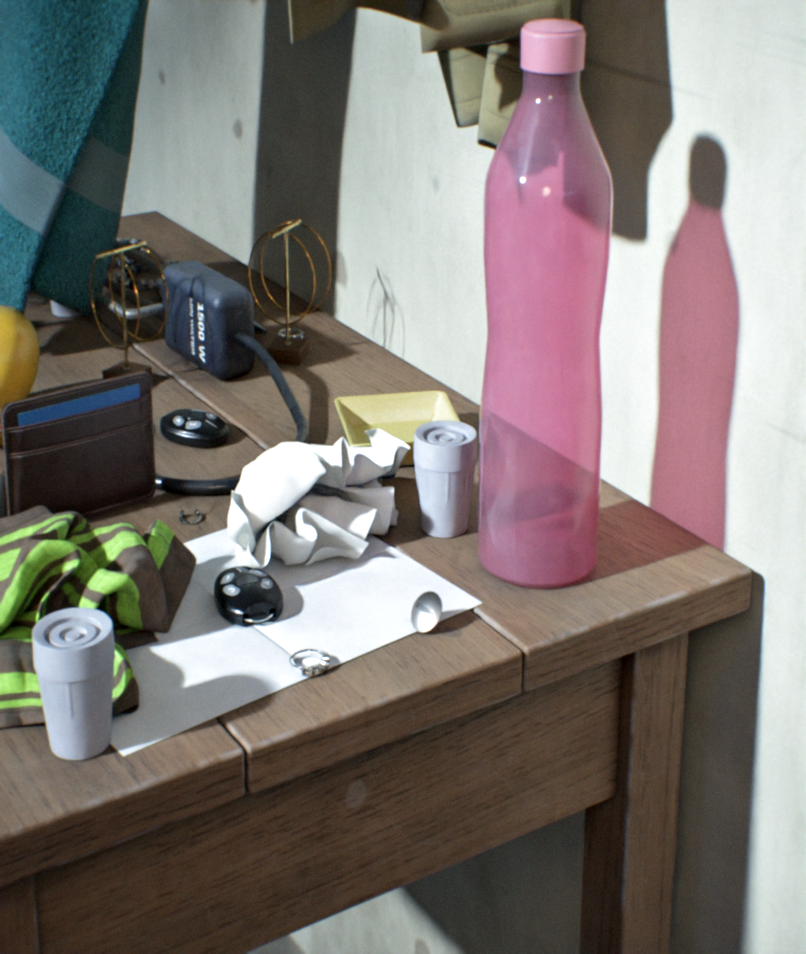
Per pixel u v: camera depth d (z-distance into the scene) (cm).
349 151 141.8
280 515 108.6
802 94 96.0
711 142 103.2
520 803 103.7
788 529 102.6
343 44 139.9
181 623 97.5
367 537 107.6
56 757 85.1
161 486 113.4
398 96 133.7
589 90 112.7
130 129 139.7
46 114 130.6
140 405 110.3
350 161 141.9
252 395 129.6
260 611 97.3
